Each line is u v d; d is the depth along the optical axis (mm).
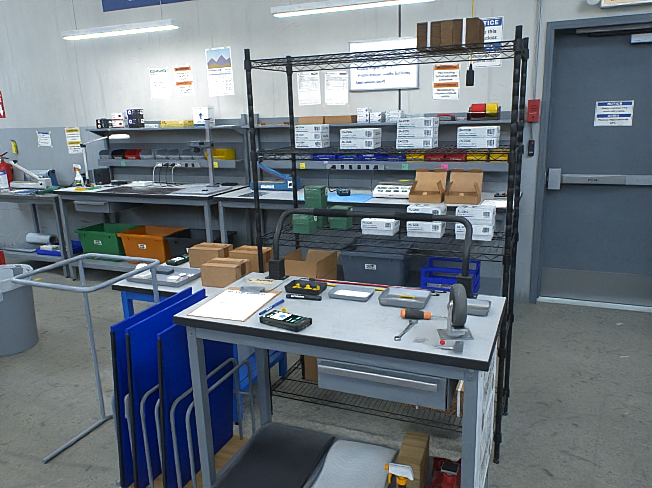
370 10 4351
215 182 5333
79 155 5945
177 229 5332
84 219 6150
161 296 2818
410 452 1984
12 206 6567
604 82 3972
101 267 5227
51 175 6008
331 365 1693
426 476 2073
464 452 1611
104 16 5371
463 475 1631
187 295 2475
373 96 4511
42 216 6405
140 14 5202
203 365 1969
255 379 2949
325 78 4634
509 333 2722
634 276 4207
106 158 5581
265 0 4676
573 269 4370
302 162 4696
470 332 1667
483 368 1492
